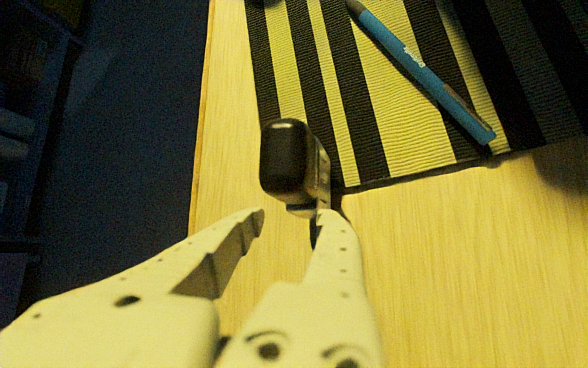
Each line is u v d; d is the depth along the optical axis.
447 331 0.150
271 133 0.118
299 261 0.181
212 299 0.085
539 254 0.147
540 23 0.169
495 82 0.169
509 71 0.168
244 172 0.208
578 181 0.149
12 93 1.682
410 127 0.177
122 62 1.644
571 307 0.138
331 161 0.187
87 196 1.478
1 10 1.616
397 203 0.172
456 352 0.147
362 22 0.197
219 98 0.231
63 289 1.381
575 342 0.135
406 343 0.154
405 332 0.156
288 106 0.206
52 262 1.442
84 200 1.477
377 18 0.193
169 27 1.597
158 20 1.638
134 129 1.492
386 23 0.199
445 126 0.171
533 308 0.142
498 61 0.171
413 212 0.169
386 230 0.171
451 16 0.186
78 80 1.722
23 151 1.492
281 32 0.224
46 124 1.552
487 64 0.173
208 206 0.210
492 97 0.167
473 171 0.164
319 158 0.138
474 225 0.158
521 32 0.171
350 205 0.180
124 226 1.362
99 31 1.775
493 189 0.159
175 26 1.585
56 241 1.467
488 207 0.158
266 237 0.192
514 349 0.141
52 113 1.720
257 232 0.112
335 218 0.099
